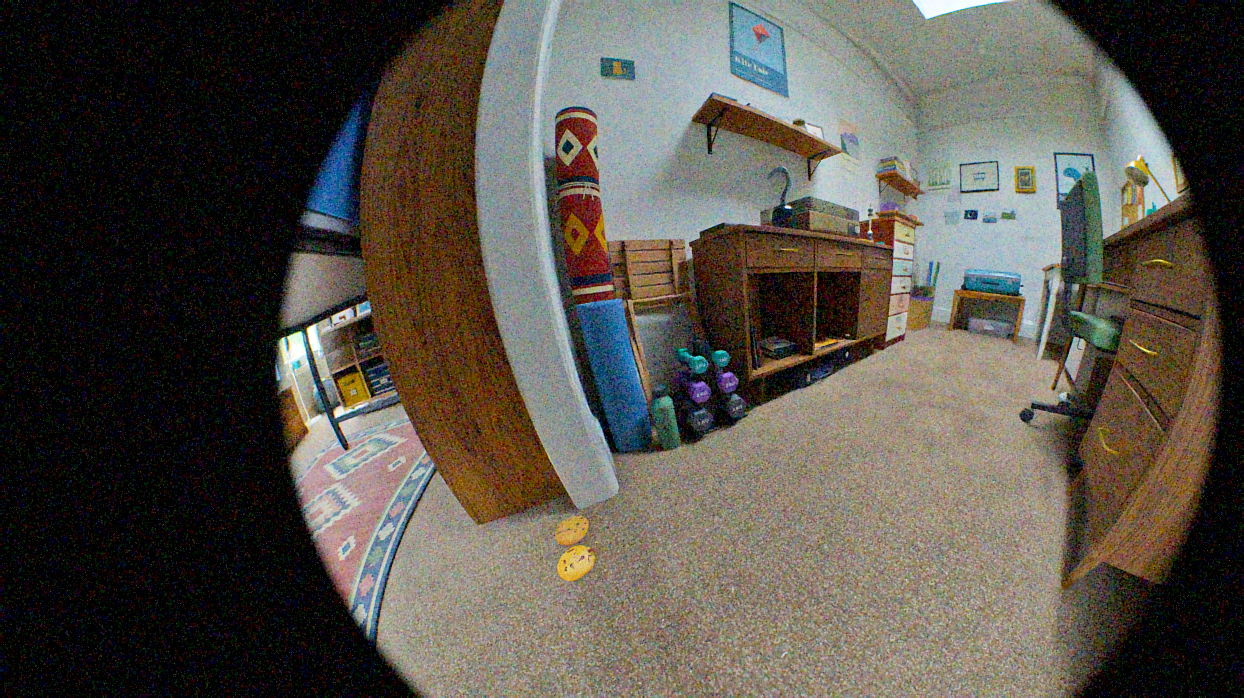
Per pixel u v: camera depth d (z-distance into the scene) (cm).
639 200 90.1
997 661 17.2
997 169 165.1
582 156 60.2
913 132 209.2
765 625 33.0
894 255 146.6
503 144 28.3
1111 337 36.1
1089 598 16.2
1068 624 15.0
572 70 55.4
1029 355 143.7
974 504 49.3
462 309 37.1
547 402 46.7
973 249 214.9
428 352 33.7
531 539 45.2
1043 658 12.8
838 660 26.1
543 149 56.5
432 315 33.0
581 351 92.8
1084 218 36.1
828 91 128.2
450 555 33.7
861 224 155.7
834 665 25.4
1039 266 166.1
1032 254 168.4
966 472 59.7
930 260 256.5
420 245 27.8
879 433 82.6
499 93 23.3
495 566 36.0
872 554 43.6
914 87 175.1
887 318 160.4
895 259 151.0
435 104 17.9
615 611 33.8
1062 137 100.7
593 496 57.7
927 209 240.0
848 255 108.0
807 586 39.2
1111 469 22.6
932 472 62.4
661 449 81.0
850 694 20.6
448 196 28.8
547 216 63.5
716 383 90.5
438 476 57.0
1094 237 34.6
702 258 100.4
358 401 81.1
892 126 182.0
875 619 31.4
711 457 76.8
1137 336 22.1
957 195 208.7
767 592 38.7
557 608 31.8
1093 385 73.9
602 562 43.1
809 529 51.3
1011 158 150.5
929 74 148.4
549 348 44.8
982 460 62.5
